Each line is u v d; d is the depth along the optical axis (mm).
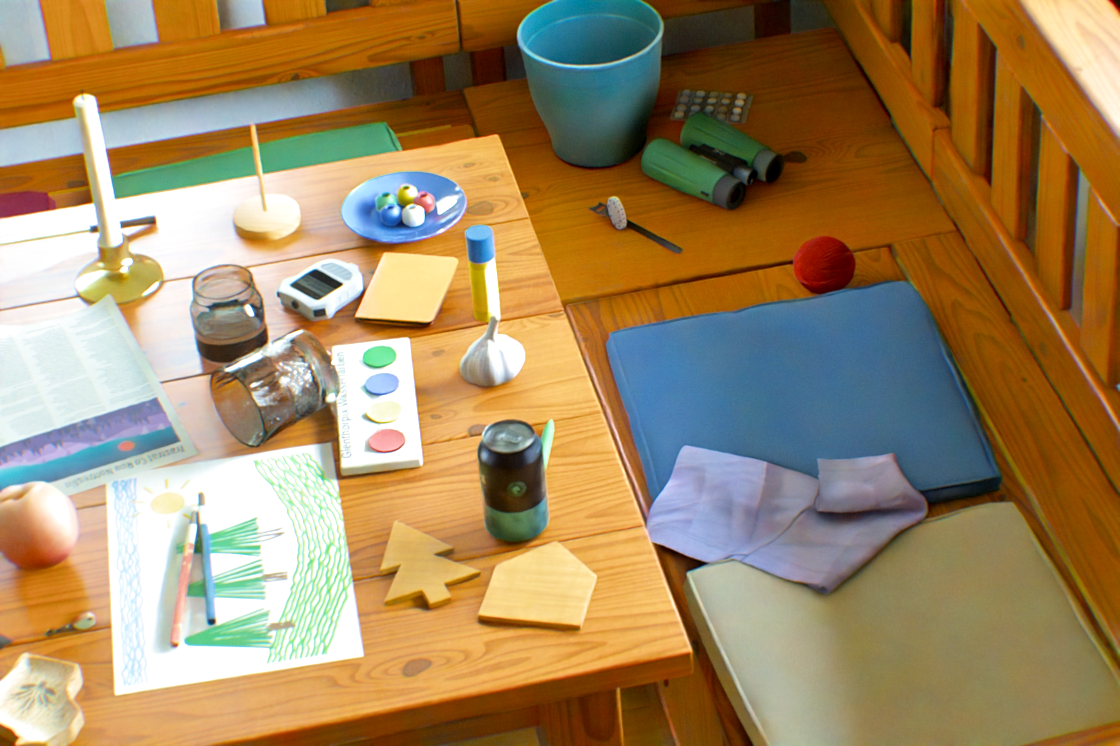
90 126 2675
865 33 3404
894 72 3305
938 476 2874
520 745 3271
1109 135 2587
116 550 2457
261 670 2319
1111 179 2647
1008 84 2913
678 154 3364
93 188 2720
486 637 2334
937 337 3064
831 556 2764
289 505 2492
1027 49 2827
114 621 2381
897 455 2902
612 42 3486
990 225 3030
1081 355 2824
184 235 2856
